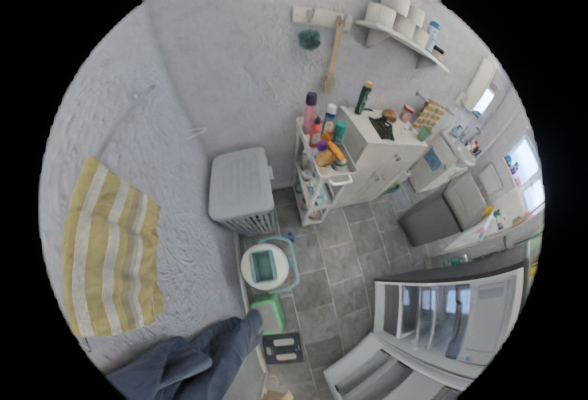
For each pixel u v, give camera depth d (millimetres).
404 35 181
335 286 1038
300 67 454
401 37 189
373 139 553
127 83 130
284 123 740
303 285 1041
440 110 550
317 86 554
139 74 158
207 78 400
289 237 1174
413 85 496
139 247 174
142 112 235
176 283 341
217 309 530
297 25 269
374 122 613
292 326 903
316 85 549
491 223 790
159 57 205
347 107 653
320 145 539
